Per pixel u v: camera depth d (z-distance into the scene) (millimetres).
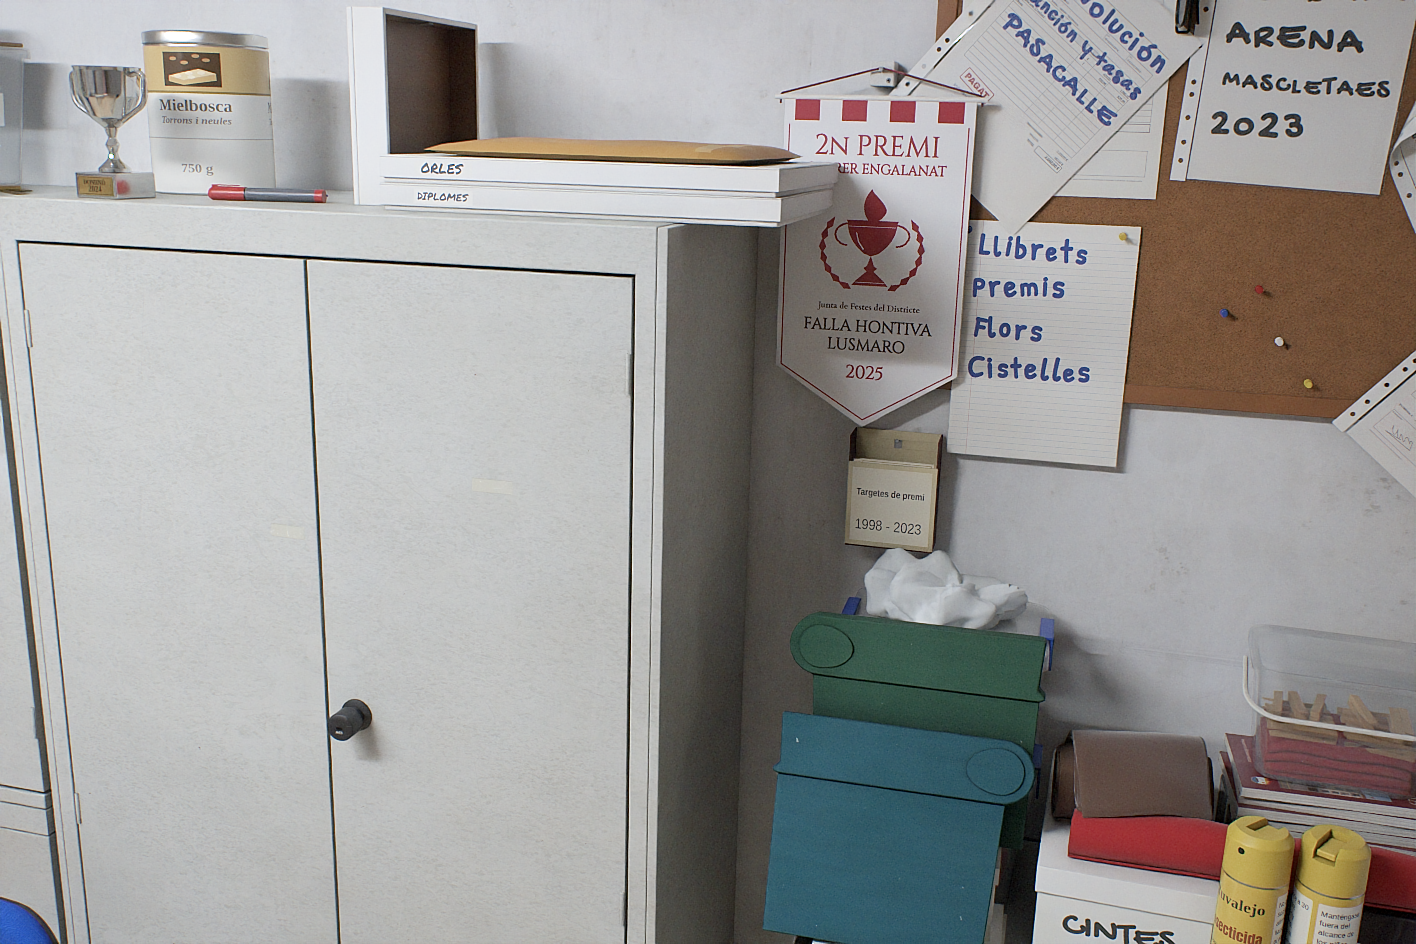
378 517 1521
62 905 1815
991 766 1506
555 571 1476
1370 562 1640
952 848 1507
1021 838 1544
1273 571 1673
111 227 1526
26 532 1665
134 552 1627
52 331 1582
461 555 1503
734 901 1971
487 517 1483
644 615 1459
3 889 1823
